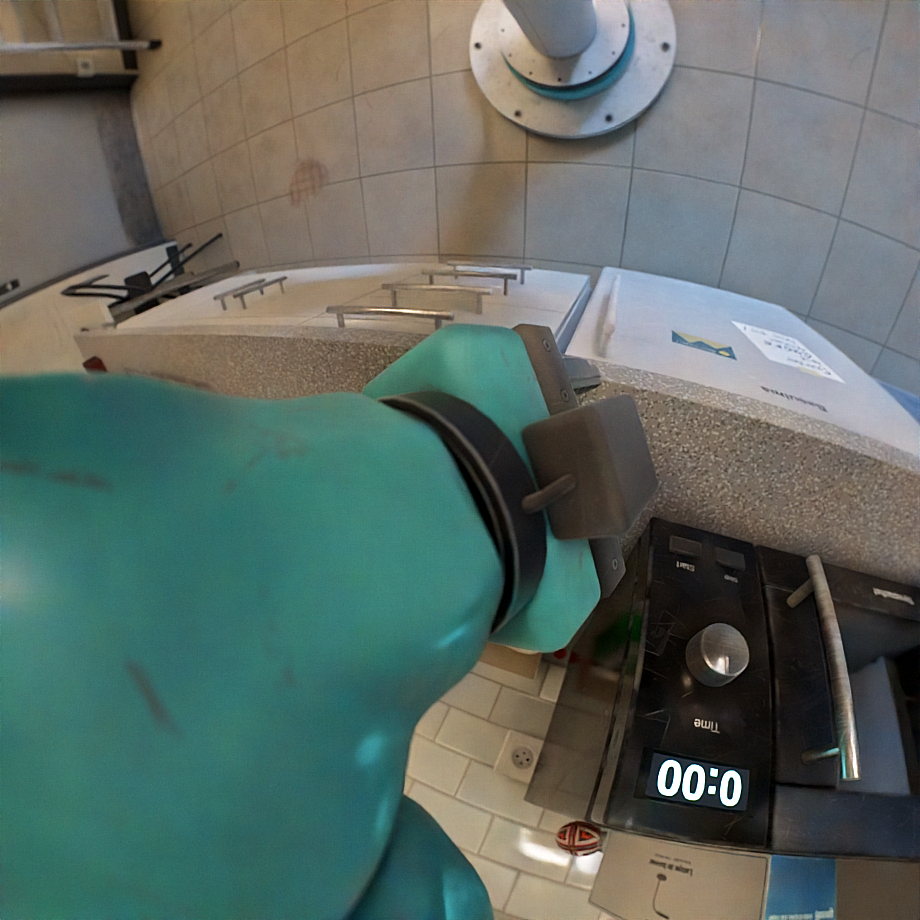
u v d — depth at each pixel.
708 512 0.288
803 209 0.548
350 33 0.634
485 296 0.617
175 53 0.733
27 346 0.949
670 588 0.242
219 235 1.342
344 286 0.774
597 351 0.360
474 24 0.531
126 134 1.014
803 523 0.245
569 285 0.709
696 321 0.481
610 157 0.703
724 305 0.604
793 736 0.140
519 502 0.069
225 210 1.256
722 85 0.455
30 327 0.938
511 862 0.364
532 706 0.574
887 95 0.261
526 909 0.301
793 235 0.602
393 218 1.056
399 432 0.057
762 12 0.290
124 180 1.143
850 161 0.406
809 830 0.093
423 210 1.003
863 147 0.367
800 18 0.258
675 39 0.408
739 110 0.477
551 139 0.728
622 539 0.356
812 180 0.491
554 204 0.849
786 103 0.407
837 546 0.237
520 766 0.477
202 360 0.485
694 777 0.139
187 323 0.692
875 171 0.383
